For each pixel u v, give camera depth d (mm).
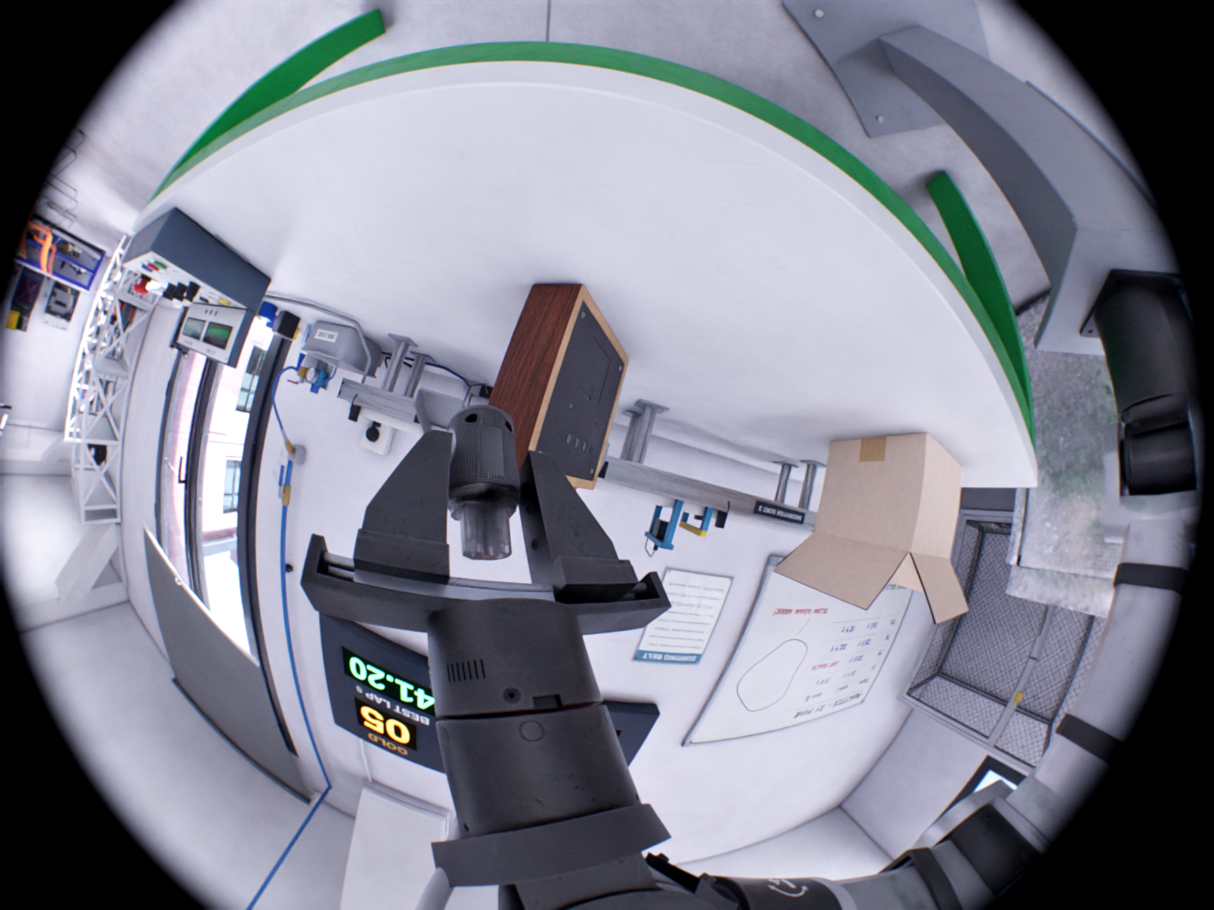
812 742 845
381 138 87
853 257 108
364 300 340
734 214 121
